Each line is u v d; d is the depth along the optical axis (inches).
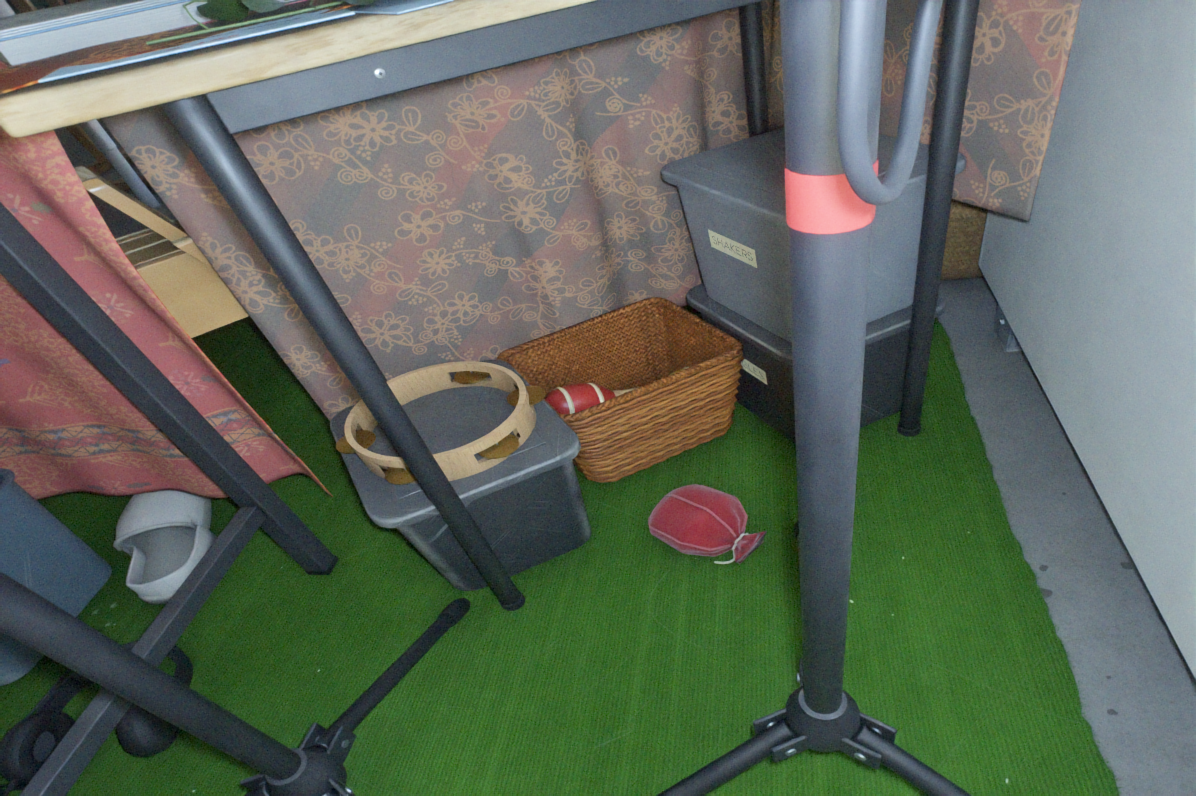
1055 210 32.29
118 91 14.89
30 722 30.56
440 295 38.12
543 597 34.96
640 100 35.39
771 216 28.99
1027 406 40.62
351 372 23.03
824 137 7.95
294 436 49.33
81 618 38.65
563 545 36.27
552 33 19.22
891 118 33.87
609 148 37.49
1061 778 25.08
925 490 36.63
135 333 30.56
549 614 34.10
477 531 30.31
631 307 42.79
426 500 30.11
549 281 39.98
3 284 28.20
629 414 36.60
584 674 31.26
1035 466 36.95
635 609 33.56
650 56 34.32
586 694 30.49
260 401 53.70
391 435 25.31
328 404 39.57
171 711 18.88
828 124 7.83
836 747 21.41
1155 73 23.28
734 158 34.35
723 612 32.68
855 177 6.48
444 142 33.48
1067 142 30.54
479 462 30.83
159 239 35.72
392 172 33.20
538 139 34.69
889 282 33.89
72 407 34.80
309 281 20.59
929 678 28.71
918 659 29.42
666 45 34.36
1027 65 26.95
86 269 28.05
